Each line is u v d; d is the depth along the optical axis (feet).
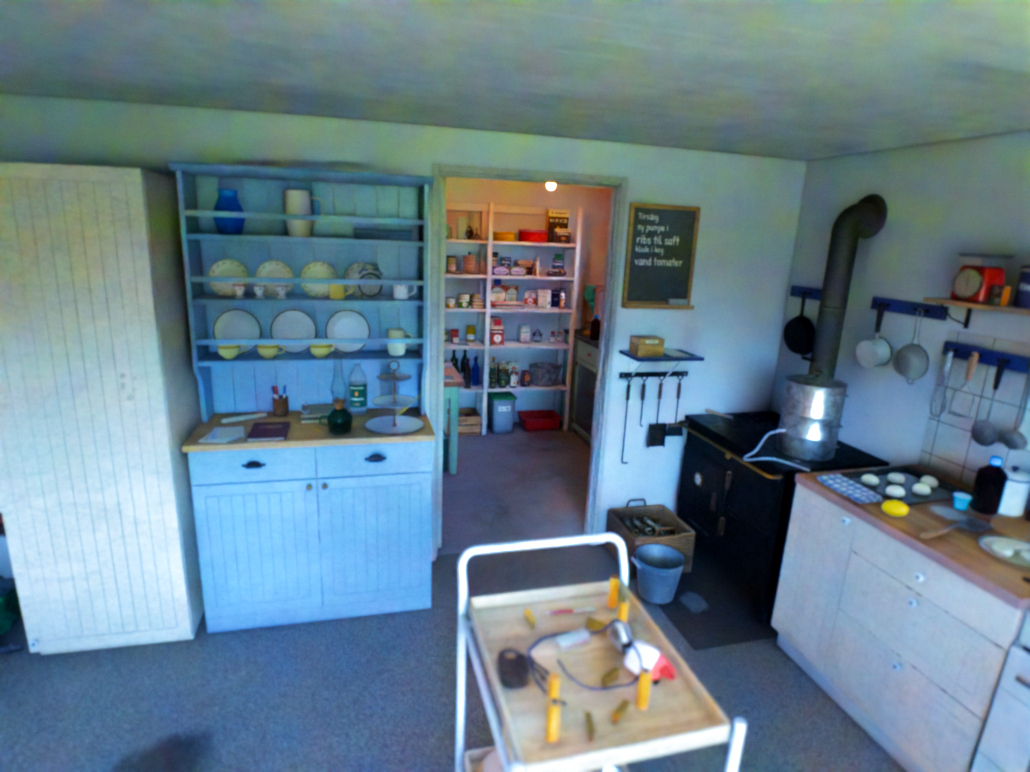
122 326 6.869
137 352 6.980
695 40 4.504
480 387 17.050
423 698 7.368
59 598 7.455
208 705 7.081
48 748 6.351
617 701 4.185
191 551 8.161
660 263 10.164
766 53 4.718
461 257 16.767
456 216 16.446
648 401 10.818
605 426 10.676
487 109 7.393
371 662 7.947
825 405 8.510
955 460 7.899
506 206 16.617
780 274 10.857
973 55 4.451
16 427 6.845
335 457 8.153
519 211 16.745
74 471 7.127
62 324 6.703
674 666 4.549
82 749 6.369
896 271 8.744
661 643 4.758
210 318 8.557
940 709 5.958
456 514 12.278
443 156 8.852
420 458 8.474
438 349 9.678
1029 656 5.105
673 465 11.315
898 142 8.191
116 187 6.503
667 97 6.351
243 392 8.935
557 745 3.796
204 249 8.310
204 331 8.447
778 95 6.017
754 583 9.095
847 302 9.653
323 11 4.221
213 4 4.140
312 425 8.557
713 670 8.061
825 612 7.483
